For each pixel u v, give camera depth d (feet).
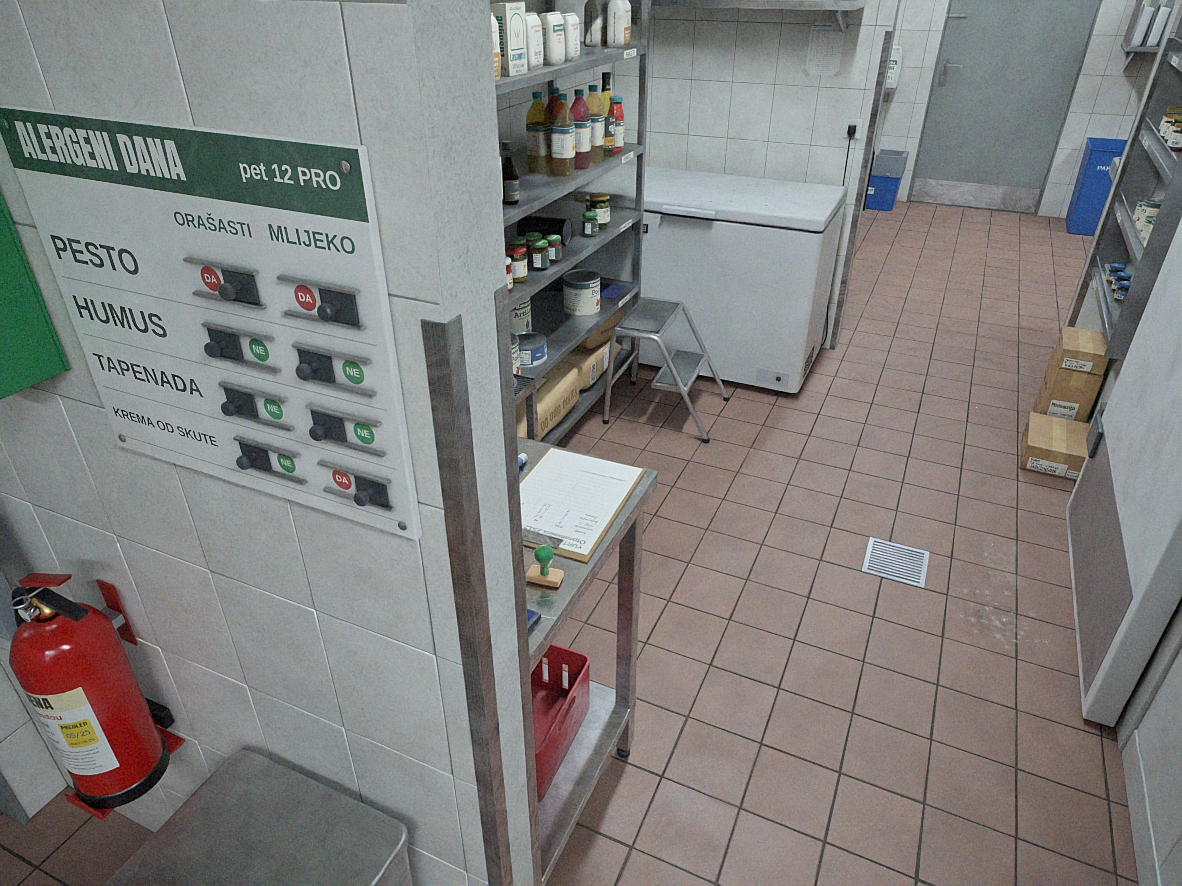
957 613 8.306
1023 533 9.443
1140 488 7.040
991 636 8.032
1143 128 10.370
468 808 3.957
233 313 2.843
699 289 11.955
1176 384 6.762
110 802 4.620
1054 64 18.945
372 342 2.620
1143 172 10.590
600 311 11.193
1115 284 10.410
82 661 4.151
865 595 8.538
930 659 7.774
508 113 10.482
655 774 6.698
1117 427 8.284
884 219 20.360
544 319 10.954
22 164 2.940
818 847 6.152
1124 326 9.061
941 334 14.293
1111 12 18.070
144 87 2.572
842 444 11.133
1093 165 18.331
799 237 10.953
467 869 4.281
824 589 8.618
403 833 4.126
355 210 2.385
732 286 11.709
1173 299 7.443
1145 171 10.576
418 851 4.433
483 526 3.067
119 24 2.490
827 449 11.022
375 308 2.541
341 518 3.245
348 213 2.402
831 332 13.626
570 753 6.105
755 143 12.668
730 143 12.832
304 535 3.417
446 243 2.423
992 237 19.056
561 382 10.564
